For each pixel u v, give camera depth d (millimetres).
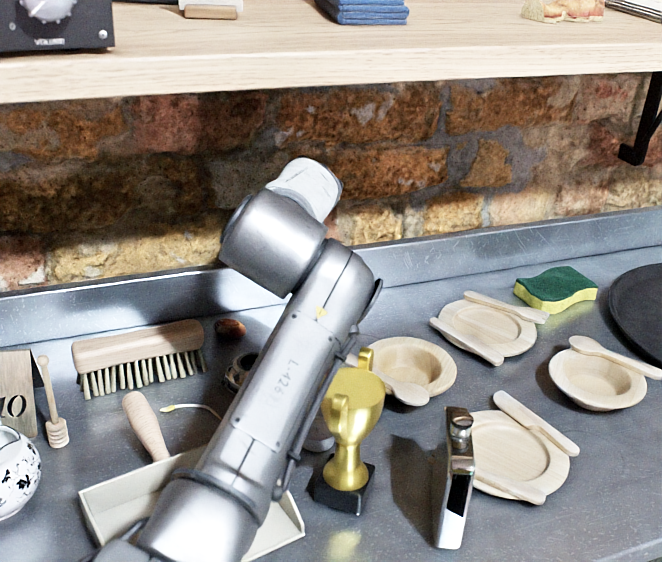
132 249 952
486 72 680
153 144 892
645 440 812
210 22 691
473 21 775
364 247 1027
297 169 760
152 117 876
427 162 1055
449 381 837
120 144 888
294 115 945
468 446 629
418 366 892
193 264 1003
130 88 567
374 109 980
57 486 702
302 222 616
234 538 468
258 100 924
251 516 488
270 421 536
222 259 623
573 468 767
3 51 532
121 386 833
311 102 945
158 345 829
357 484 688
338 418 610
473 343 927
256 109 928
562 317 1029
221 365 887
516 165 1128
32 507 678
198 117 899
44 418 785
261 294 994
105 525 663
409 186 1063
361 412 630
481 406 848
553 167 1167
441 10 824
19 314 877
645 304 1065
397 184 1054
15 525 658
